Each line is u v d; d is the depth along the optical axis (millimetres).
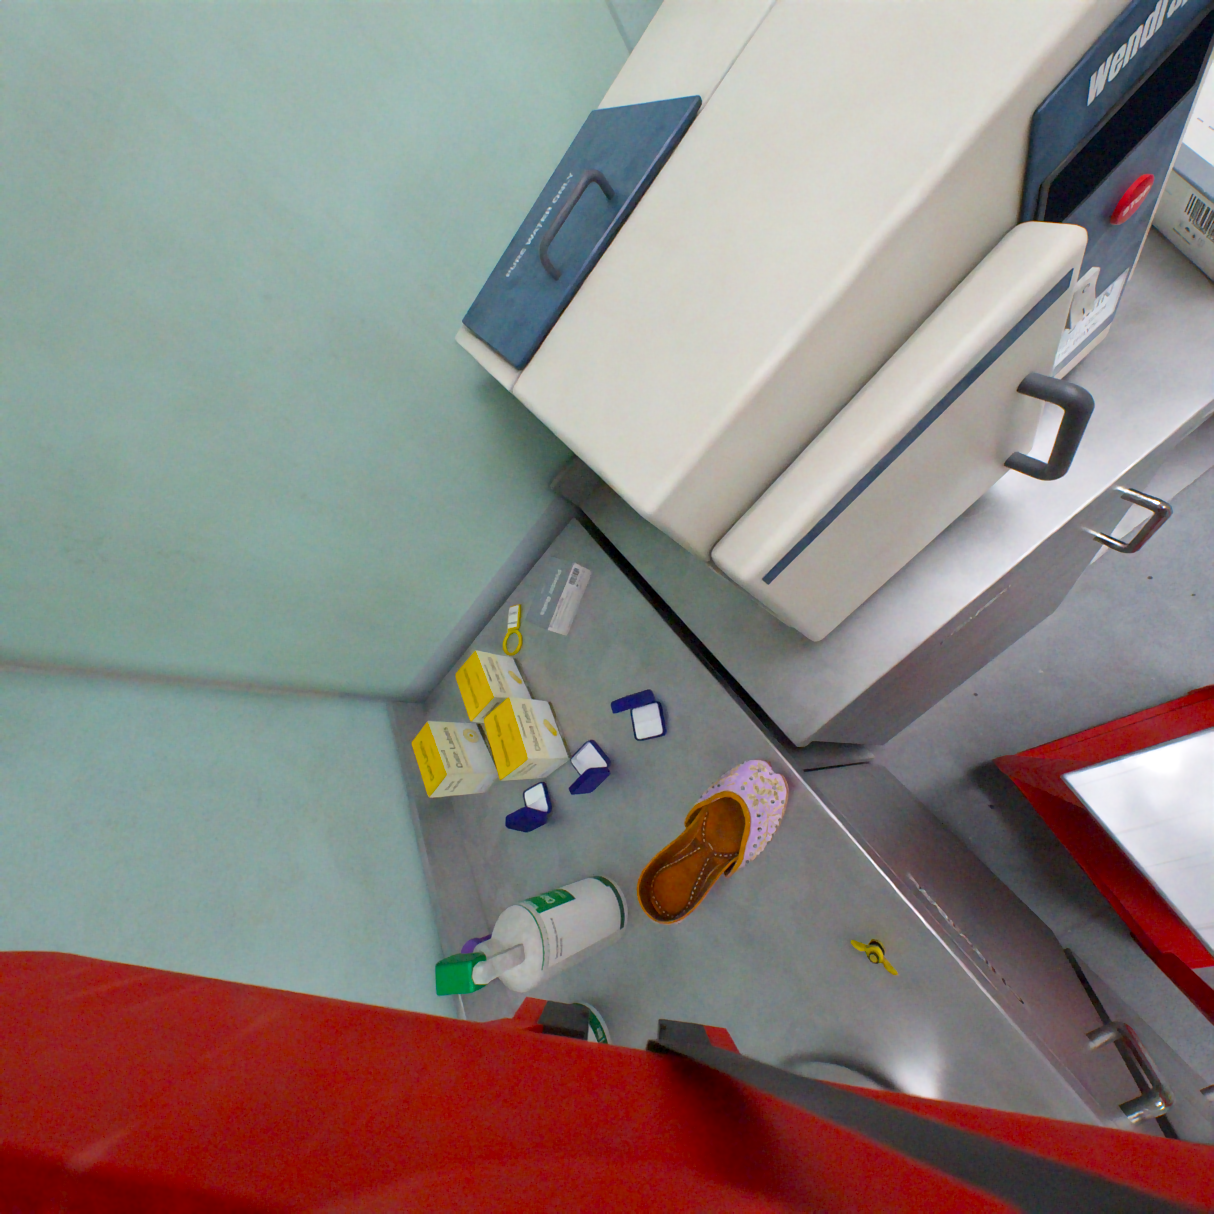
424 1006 609
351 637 837
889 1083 399
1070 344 394
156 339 467
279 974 539
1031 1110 347
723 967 505
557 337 399
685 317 302
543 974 467
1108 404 430
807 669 535
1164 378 411
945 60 232
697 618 646
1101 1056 449
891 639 489
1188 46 235
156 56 364
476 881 777
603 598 771
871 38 267
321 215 466
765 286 266
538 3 443
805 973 457
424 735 789
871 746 1210
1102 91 230
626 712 678
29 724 564
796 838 494
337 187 458
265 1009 55
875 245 232
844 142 259
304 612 756
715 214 312
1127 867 801
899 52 252
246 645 744
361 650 869
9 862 469
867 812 593
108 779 573
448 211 512
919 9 251
